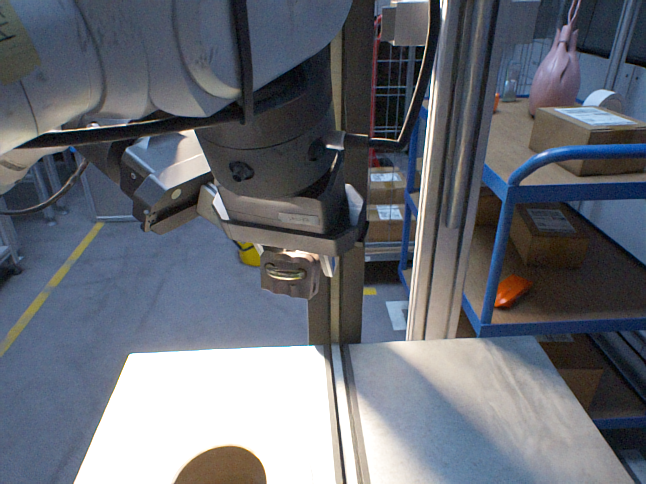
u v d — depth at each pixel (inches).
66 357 72.32
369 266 94.93
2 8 5.14
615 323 44.55
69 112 6.39
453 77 24.55
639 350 70.98
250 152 10.35
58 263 96.74
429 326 31.90
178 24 5.99
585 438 21.73
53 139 7.13
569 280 50.97
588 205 82.20
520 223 55.80
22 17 5.29
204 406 23.52
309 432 22.12
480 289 49.58
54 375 69.01
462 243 28.90
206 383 24.88
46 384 67.46
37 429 60.64
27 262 97.17
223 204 13.61
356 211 13.83
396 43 24.62
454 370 25.59
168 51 6.20
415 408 23.33
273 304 83.91
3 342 75.41
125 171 16.46
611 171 40.02
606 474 20.14
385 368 25.76
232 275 92.34
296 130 10.20
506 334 44.37
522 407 23.34
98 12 5.74
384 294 86.38
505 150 46.28
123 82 6.41
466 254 29.30
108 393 65.90
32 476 54.85
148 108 7.00
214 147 10.61
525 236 53.74
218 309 82.73
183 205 17.10
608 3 78.48
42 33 5.47
